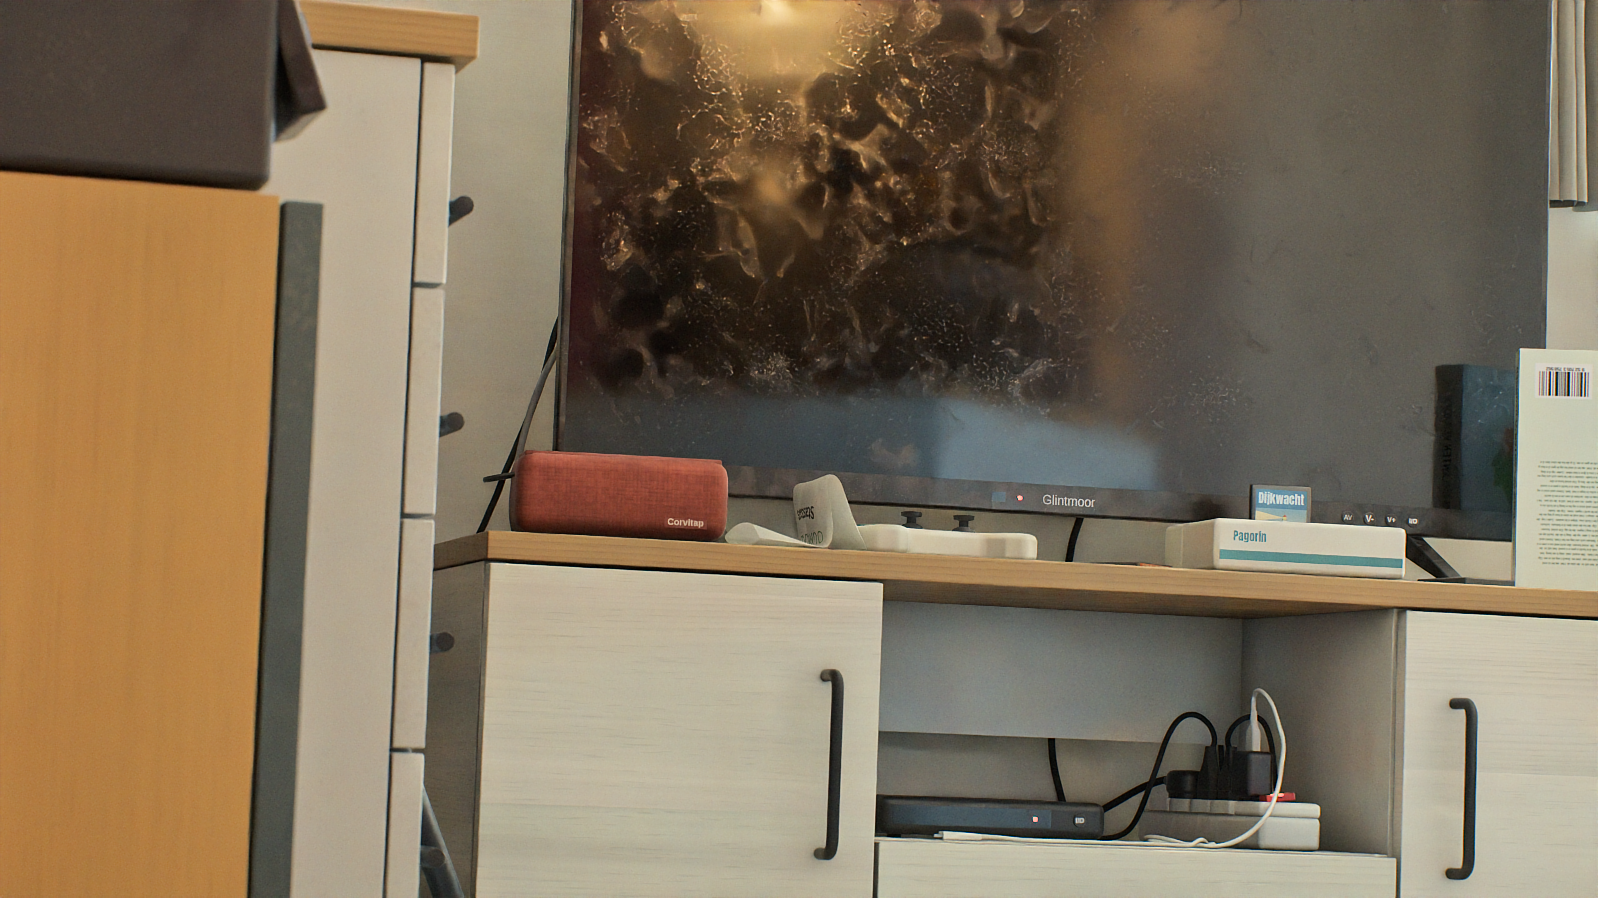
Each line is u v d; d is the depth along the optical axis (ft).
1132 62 11.045
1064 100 10.976
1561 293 12.198
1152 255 11.020
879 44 10.826
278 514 5.431
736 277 10.655
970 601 11.061
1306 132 11.188
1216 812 10.761
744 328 10.651
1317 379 11.141
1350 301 11.189
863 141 10.792
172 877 5.347
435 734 10.262
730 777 9.886
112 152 5.420
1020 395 10.873
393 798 7.004
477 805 9.717
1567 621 10.608
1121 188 11.007
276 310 5.474
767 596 9.949
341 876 6.962
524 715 9.742
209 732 5.376
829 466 10.694
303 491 5.444
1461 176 11.322
